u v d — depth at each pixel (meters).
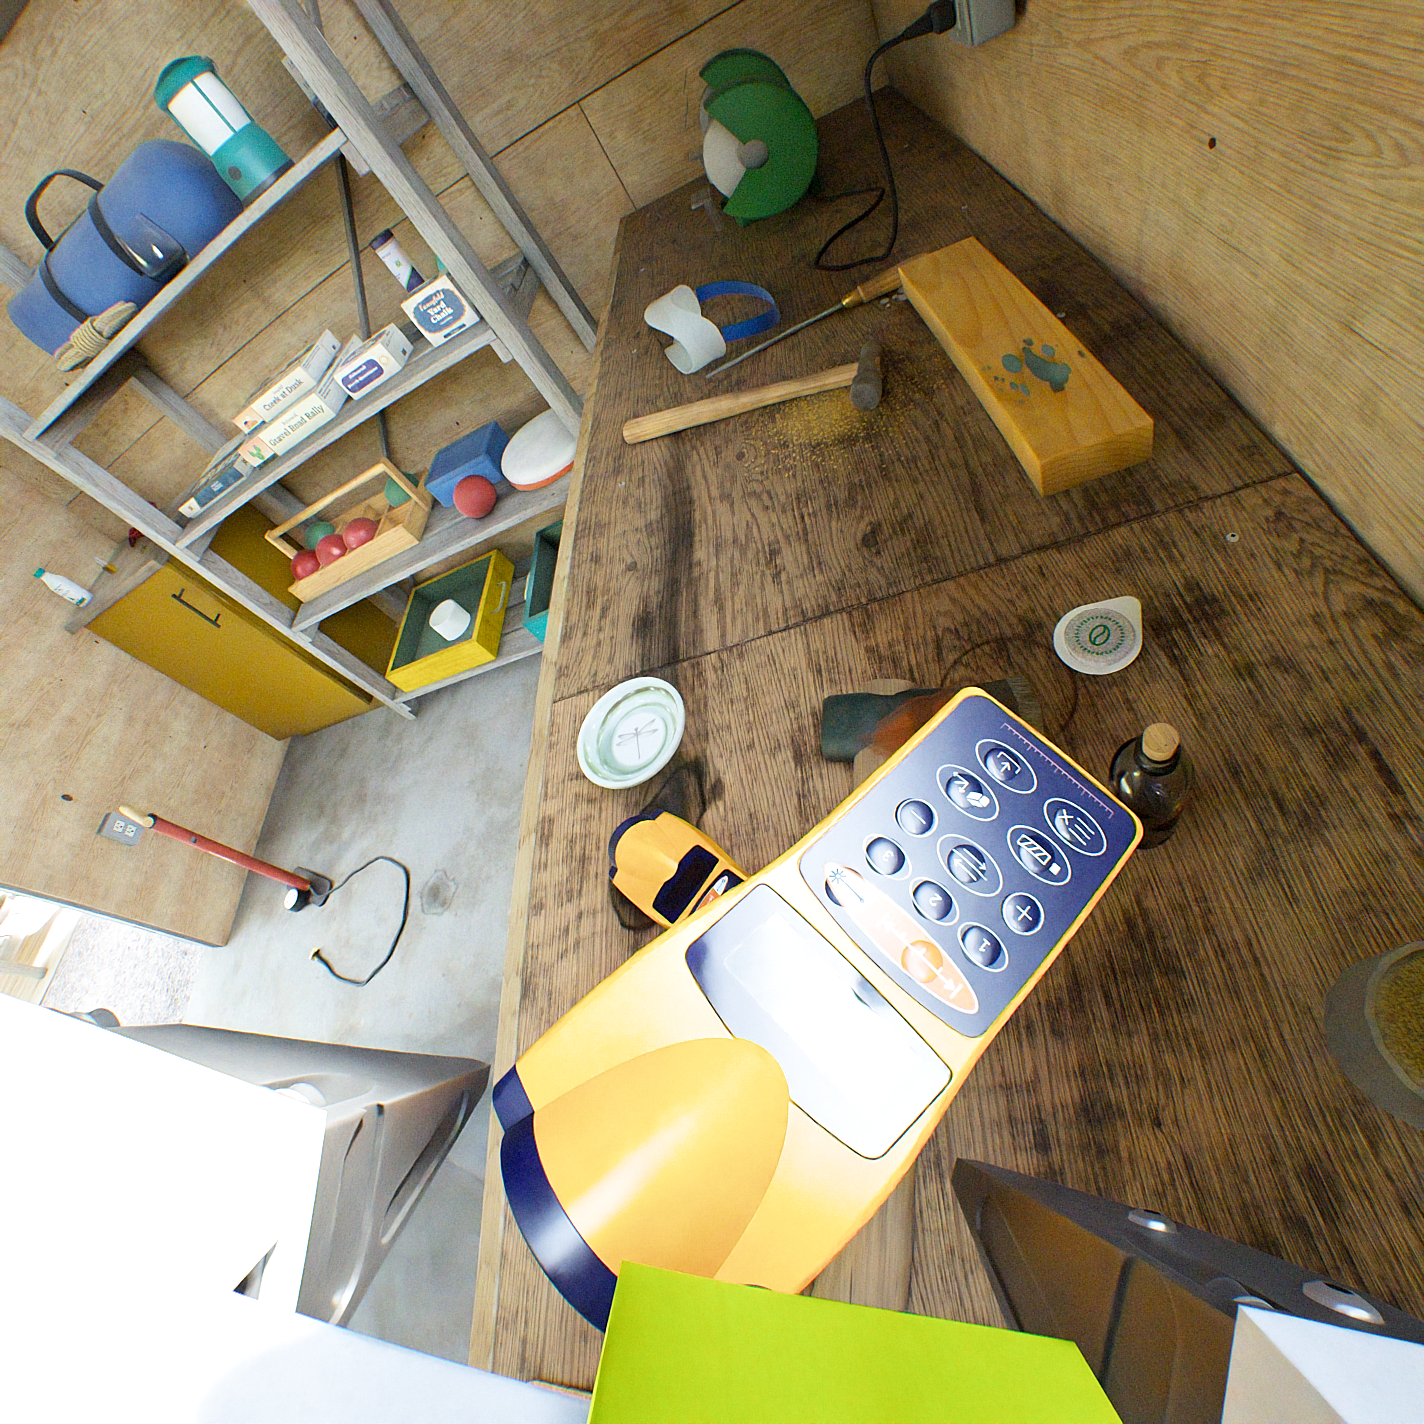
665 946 0.122
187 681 2.135
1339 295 0.316
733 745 0.493
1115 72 0.446
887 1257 0.268
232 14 1.047
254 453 1.437
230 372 1.632
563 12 1.072
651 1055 0.111
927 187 0.838
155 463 1.851
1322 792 0.301
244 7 1.040
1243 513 0.398
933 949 0.120
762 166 0.876
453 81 1.151
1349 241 0.299
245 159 0.979
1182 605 0.389
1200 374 0.471
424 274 1.471
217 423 1.758
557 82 1.164
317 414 1.372
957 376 0.597
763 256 0.930
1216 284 0.422
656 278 1.066
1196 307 0.459
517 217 1.318
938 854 0.130
